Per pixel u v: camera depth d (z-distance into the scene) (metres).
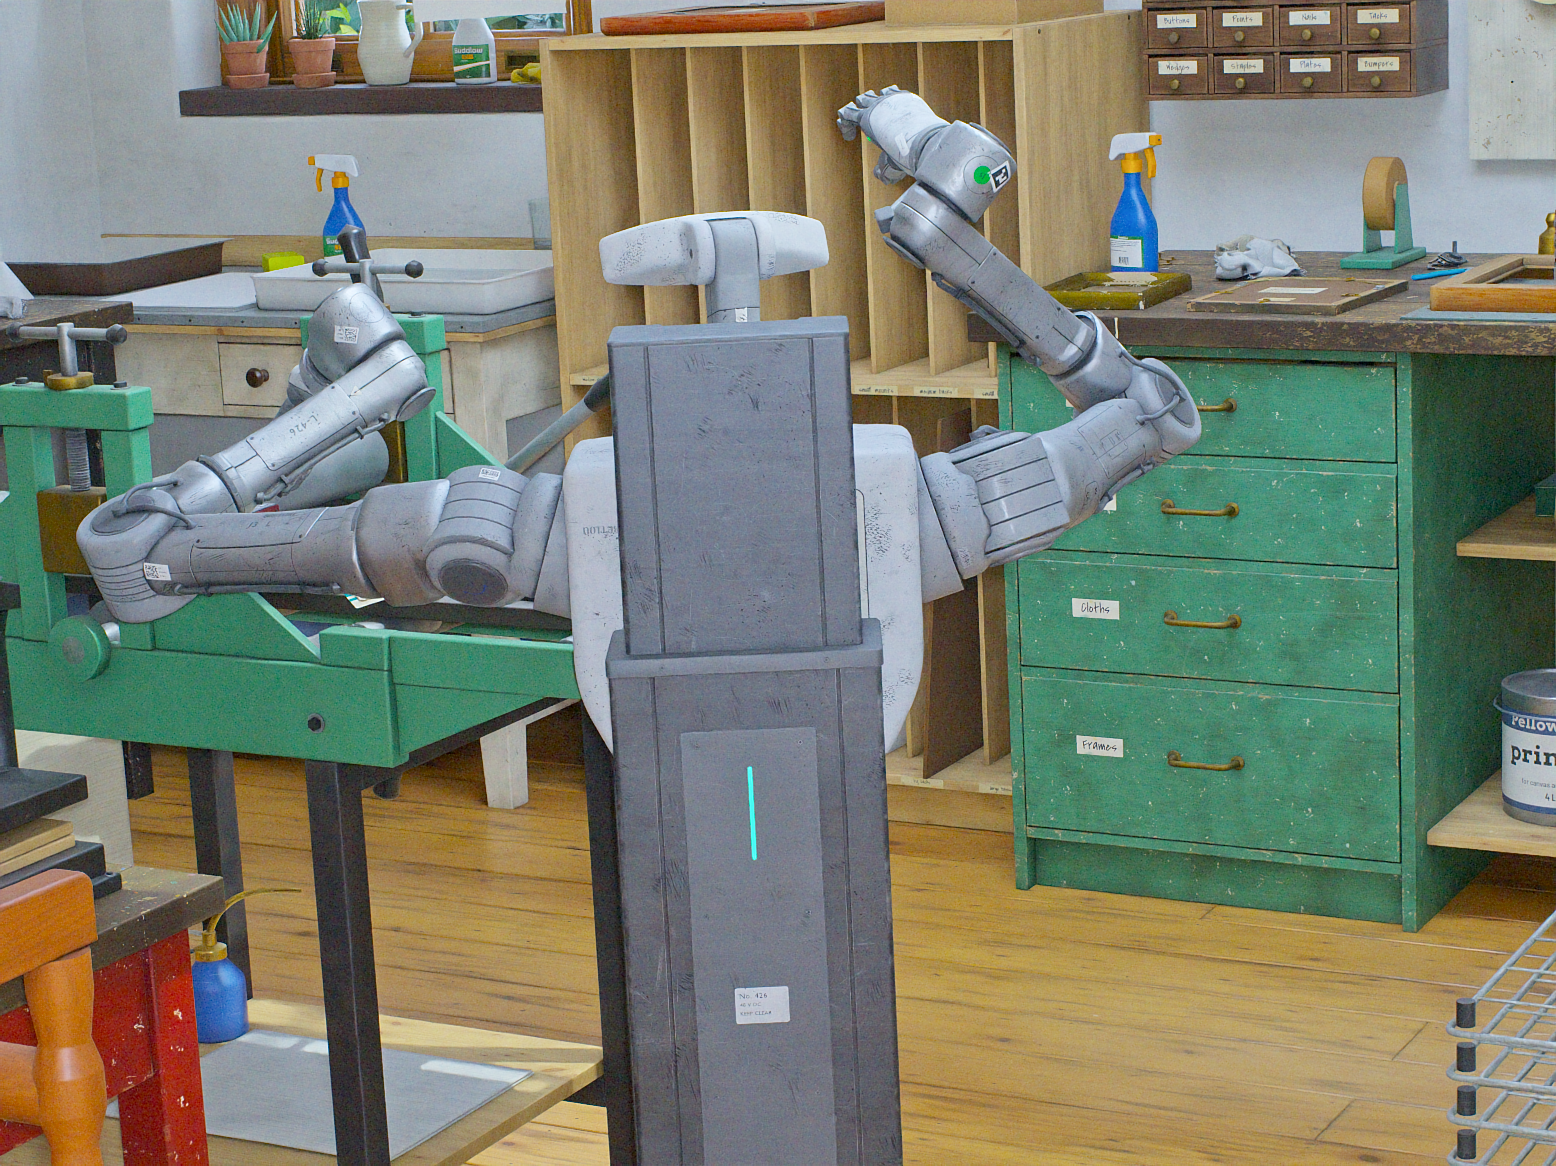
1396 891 4.870
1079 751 5.034
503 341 5.633
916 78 5.526
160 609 3.186
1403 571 4.731
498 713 3.243
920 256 3.200
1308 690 4.838
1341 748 4.830
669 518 2.791
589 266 5.666
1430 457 4.764
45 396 3.412
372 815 5.731
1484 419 4.986
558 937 5.018
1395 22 5.180
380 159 6.352
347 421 3.316
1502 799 4.993
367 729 3.309
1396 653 4.760
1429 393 4.743
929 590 2.993
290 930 5.117
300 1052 3.963
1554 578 5.376
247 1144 3.696
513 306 5.637
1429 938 4.812
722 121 5.609
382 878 5.363
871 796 2.824
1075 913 5.007
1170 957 4.786
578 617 2.931
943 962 4.817
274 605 3.403
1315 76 5.260
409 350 3.363
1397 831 4.816
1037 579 5.009
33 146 6.515
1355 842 4.851
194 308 5.834
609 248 2.979
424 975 4.872
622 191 5.746
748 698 2.807
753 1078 2.875
